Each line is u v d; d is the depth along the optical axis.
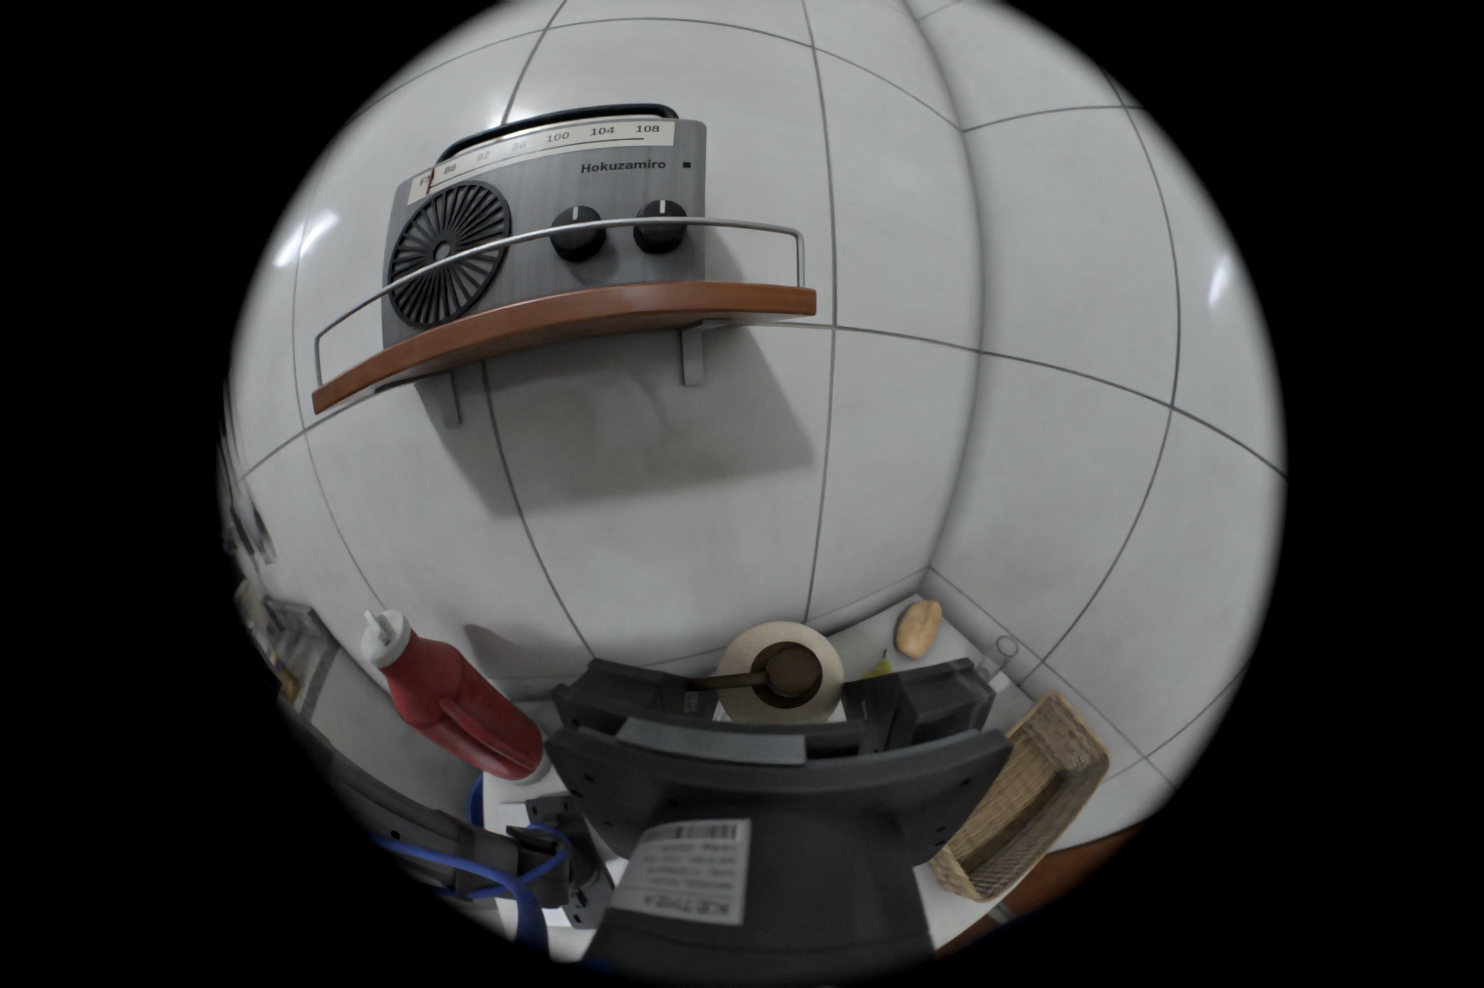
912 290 0.270
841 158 0.184
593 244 0.099
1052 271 0.197
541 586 0.248
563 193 0.087
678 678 0.085
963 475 0.421
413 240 0.057
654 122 0.082
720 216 0.185
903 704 0.060
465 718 0.111
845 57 0.107
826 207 0.206
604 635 0.298
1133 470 0.155
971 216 0.255
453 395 0.157
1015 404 0.313
